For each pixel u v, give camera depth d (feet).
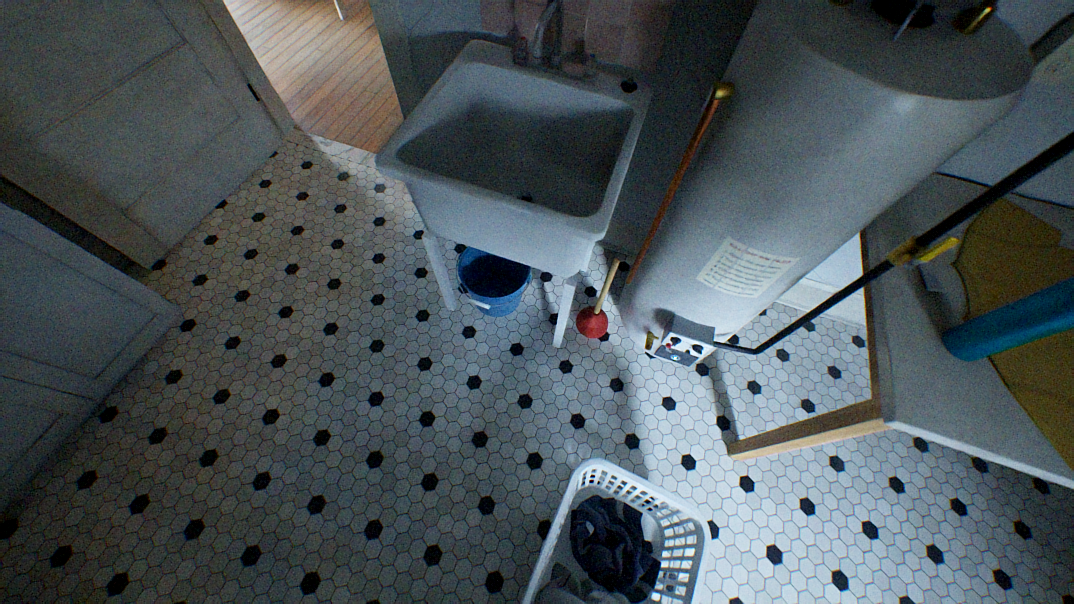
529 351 5.355
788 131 2.323
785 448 3.929
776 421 5.076
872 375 3.057
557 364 5.287
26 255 3.573
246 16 8.872
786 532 4.467
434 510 4.382
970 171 3.657
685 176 3.346
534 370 5.229
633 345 5.487
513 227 3.338
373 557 4.143
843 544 4.440
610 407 5.046
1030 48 2.851
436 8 4.087
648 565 4.071
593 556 4.085
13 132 3.993
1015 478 4.894
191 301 5.439
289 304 5.498
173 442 4.570
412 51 4.608
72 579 3.921
